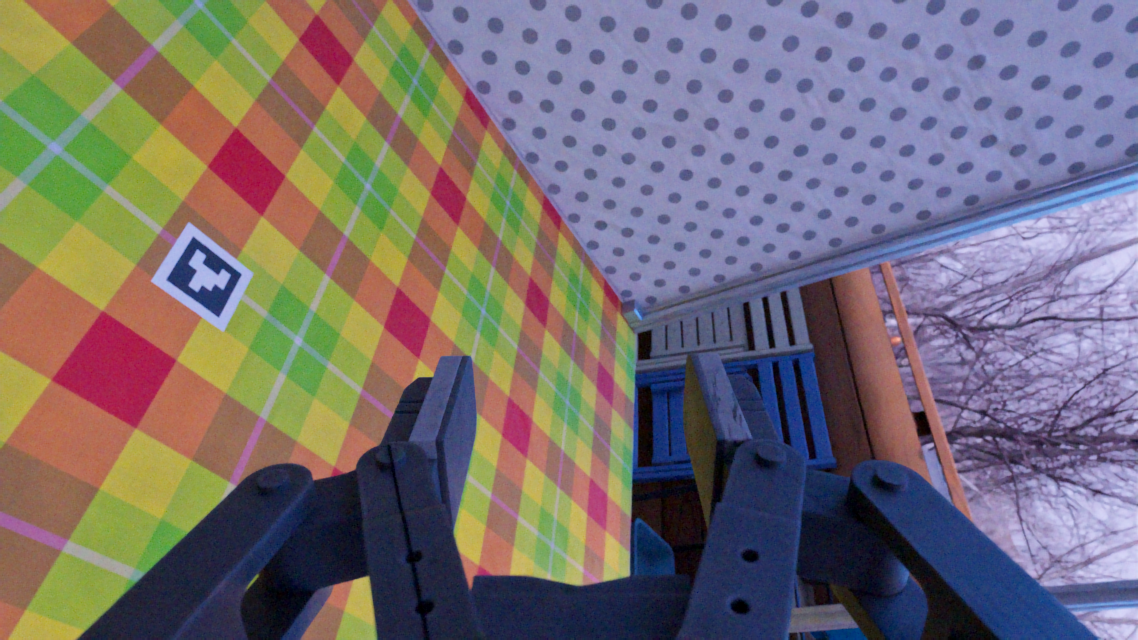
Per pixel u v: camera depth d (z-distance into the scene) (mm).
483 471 746
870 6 840
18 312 400
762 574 91
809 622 779
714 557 94
